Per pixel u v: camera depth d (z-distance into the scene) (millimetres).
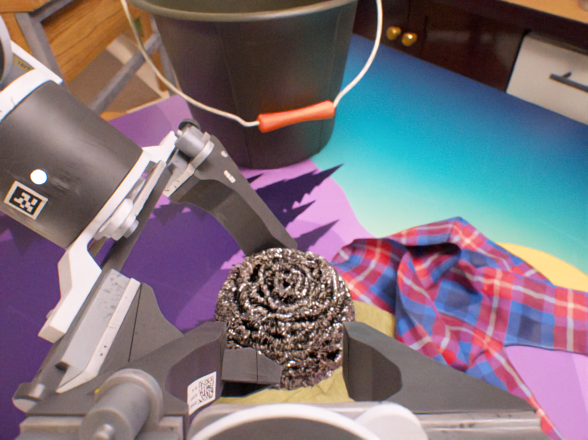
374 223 537
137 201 170
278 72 498
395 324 401
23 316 453
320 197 576
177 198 235
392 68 851
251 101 526
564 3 858
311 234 527
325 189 587
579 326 409
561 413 362
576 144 645
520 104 736
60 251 520
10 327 443
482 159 625
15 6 648
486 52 1012
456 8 1013
